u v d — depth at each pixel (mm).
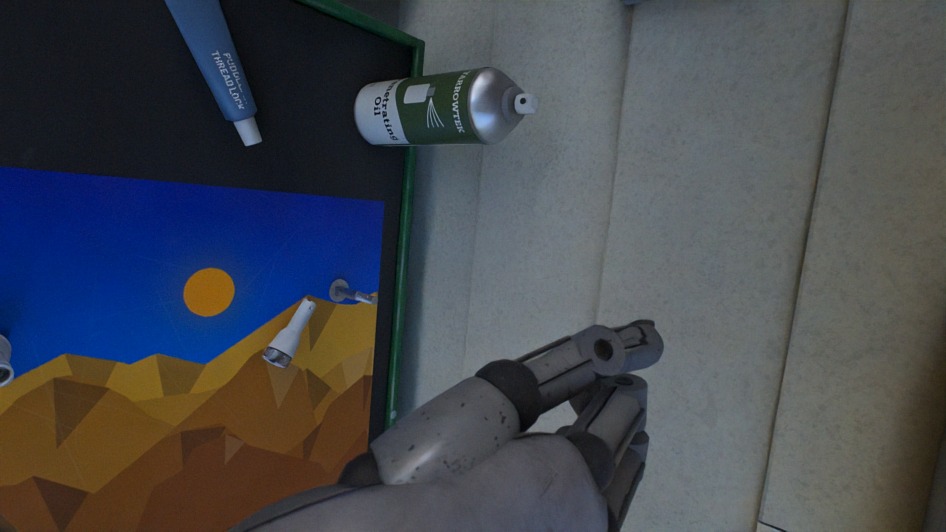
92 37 351
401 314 614
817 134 386
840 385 375
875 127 356
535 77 537
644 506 479
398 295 609
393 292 609
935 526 303
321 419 553
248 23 431
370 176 556
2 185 326
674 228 450
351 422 588
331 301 540
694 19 432
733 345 427
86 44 349
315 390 541
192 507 456
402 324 618
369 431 613
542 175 538
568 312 528
